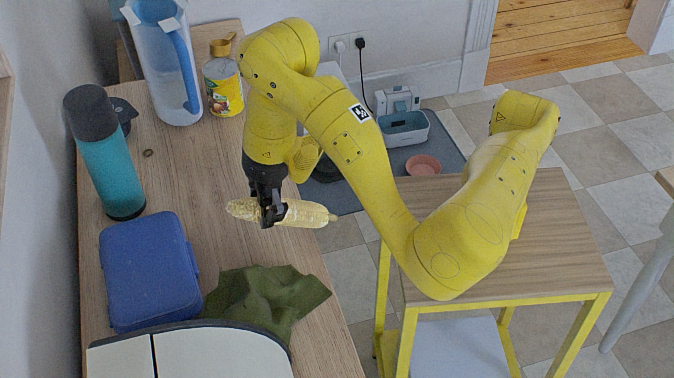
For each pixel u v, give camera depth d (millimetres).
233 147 1260
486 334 1670
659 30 2878
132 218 1124
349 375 918
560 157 2498
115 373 730
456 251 644
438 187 1320
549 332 1953
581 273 1164
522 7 3290
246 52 714
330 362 933
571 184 2395
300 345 953
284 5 2241
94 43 2061
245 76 736
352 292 2064
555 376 1405
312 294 1015
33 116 1075
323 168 2443
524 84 2829
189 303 925
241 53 720
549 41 3068
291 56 725
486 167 770
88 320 984
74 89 968
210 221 1125
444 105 2728
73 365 974
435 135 2587
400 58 2576
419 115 2586
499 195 724
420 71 2630
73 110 938
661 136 2582
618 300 2030
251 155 858
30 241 902
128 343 757
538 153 885
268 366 810
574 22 3188
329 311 994
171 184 1190
